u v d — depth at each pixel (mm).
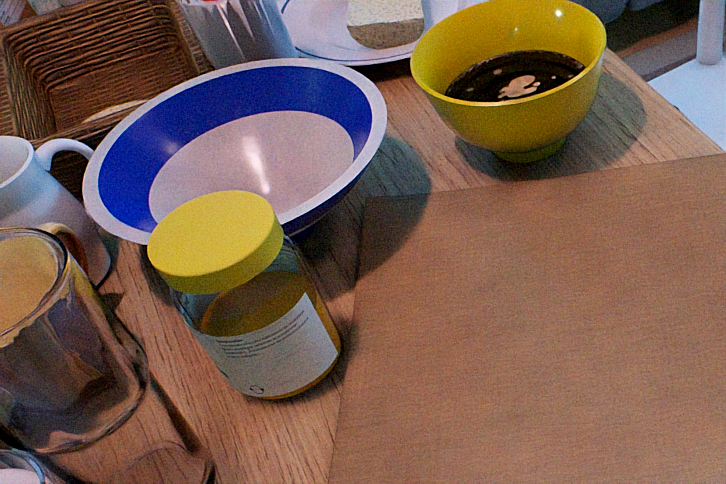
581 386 516
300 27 775
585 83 595
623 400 507
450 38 651
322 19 795
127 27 761
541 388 518
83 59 760
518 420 505
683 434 488
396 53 732
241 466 507
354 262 605
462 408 514
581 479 474
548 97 579
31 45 737
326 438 514
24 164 547
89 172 576
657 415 498
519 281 574
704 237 585
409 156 673
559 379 520
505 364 532
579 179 633
